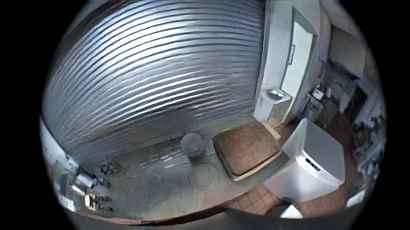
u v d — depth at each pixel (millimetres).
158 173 585
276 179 910
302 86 1343
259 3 309
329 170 382
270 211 901
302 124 881
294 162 644
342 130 1673
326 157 471
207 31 414
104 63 260
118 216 271
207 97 709
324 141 587
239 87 752
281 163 603
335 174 329
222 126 890
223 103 795
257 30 471
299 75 1285
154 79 479
